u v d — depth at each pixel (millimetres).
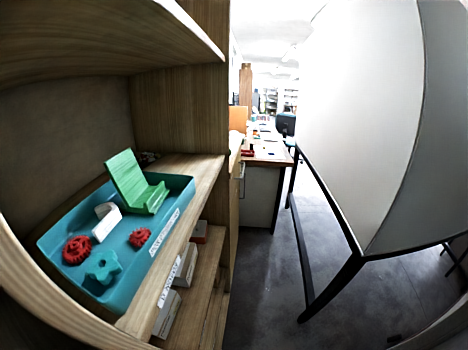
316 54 799
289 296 923
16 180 125
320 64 761
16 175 125
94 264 125
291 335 666
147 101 446
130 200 239
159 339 242
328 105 716
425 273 718
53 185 218
